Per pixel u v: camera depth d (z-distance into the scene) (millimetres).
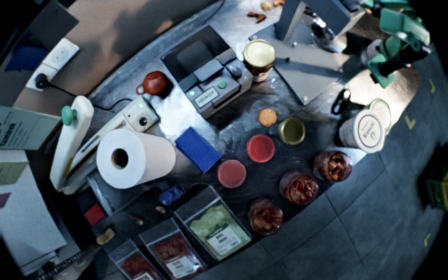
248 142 620
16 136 197
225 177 620
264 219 529
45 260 386
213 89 529
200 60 553
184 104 647
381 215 1401
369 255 1388
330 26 365
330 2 308
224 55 517
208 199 632
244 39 645
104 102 666
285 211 617
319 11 359
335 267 1410
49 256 412
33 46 122
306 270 1428
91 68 543
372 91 611
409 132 1406
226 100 571
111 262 1526
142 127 618
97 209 639
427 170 1370
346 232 1420
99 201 651
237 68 513
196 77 523
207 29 569
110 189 612
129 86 662
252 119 634
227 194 630
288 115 628
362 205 1421
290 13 472
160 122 650
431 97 1388
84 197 655
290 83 619
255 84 637
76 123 380
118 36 509
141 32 562
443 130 1359
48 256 408
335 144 615
